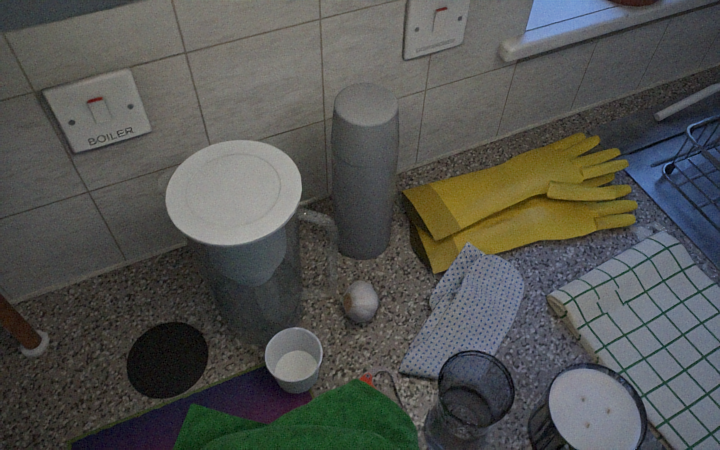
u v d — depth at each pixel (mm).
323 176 831
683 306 753
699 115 985
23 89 543
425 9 671
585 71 916
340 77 705
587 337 721
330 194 862
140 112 609
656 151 937
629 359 704
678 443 642
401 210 851
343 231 756
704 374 696
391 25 679
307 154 782
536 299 763
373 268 788
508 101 888
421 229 796
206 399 672
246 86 655
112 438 642
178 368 693
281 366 693
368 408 656
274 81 667
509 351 717
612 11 827
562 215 828
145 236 765
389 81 746
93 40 538
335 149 651
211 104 652
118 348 709
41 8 190
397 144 653
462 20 709
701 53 1029
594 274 768
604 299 747
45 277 741
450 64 771
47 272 735
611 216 827
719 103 1005
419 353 703
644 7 836
